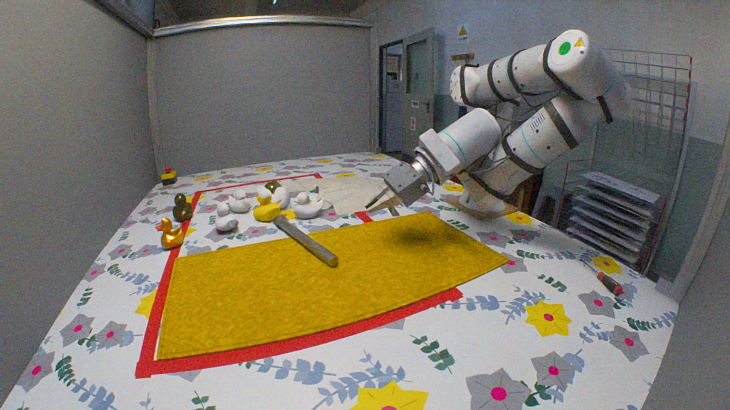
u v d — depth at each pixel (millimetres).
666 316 316
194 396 264
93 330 314
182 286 472
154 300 425
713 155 805
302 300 465
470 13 2486
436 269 553
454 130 567
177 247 619
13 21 180
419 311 445
